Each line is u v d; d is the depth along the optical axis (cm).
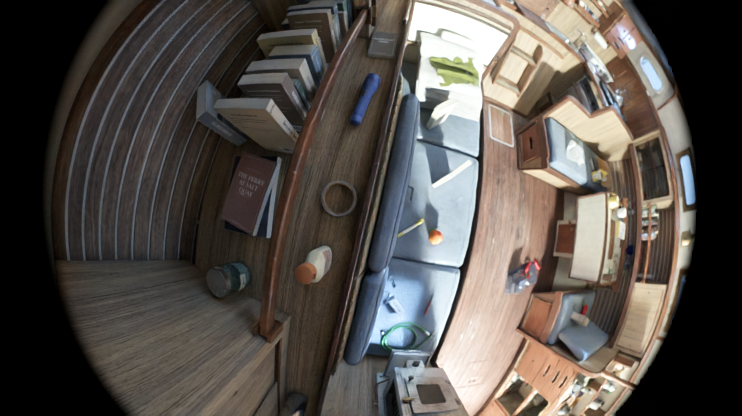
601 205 71.4
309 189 45.5
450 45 73.4
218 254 42.8
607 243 61.0
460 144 98.4
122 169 17.6
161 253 32.1
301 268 28.1
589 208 85.1
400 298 86.7
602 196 71.0
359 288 54.1
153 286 20.3
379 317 85.0
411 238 91.1
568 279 113.6
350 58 51.8
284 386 36.1
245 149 47.3
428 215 92.9
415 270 89.2
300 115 37.6
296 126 43.8
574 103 72.0
